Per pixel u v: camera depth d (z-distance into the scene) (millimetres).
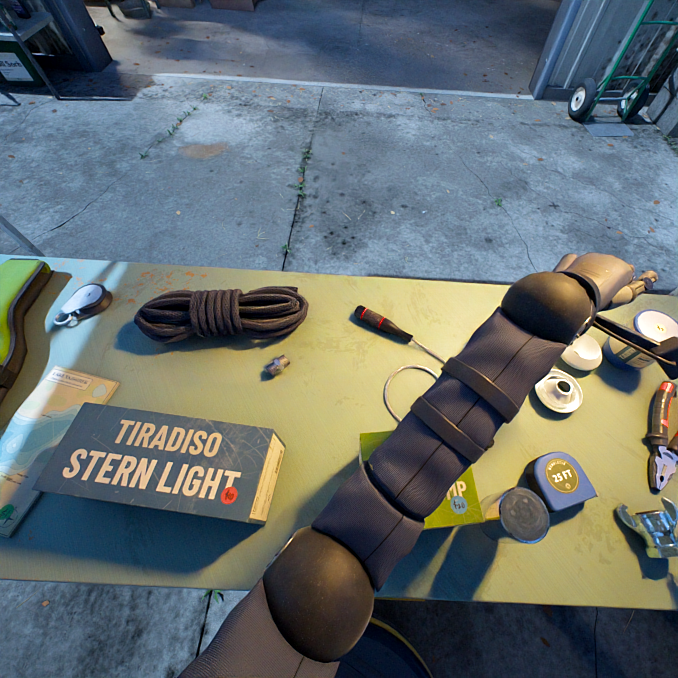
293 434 523
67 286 650
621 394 583
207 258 1756
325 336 617
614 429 550
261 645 221
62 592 1028
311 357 594
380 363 594
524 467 512
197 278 674
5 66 2457
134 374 563
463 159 2332
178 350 589
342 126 2485
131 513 458
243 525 457
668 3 2337
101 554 433
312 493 481
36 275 617
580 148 2473
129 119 2408
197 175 2110
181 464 409
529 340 272
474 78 2998
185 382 559
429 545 454
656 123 2700
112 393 542
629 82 2735
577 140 2529
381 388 569
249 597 245
